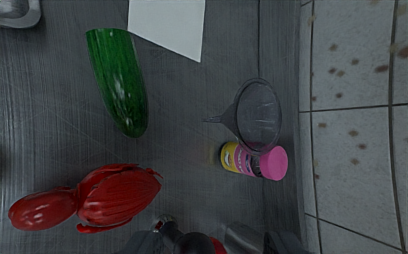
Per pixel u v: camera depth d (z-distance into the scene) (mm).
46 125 226
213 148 369
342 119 356
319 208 391
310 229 407
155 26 301
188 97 336
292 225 411
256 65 452
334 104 364
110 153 261
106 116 258
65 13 239
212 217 366
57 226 232
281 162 312
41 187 224
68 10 241
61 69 234
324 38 376
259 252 329
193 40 343
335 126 364
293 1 397
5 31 213
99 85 227
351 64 347
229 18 399
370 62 330
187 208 332
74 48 242
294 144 399
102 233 257
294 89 397
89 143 247
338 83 360
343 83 355
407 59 304
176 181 320
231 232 378
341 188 363
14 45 215
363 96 336
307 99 397
